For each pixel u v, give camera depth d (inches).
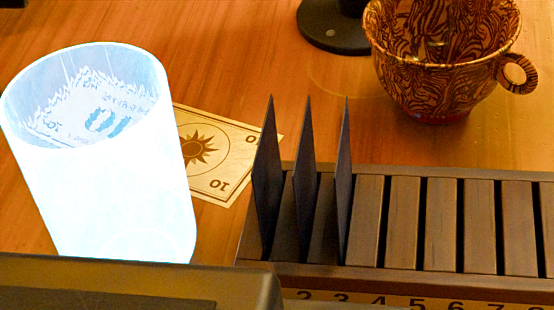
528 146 19.68
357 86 21.81
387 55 18.62
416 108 19.59
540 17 23.17
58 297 9.14
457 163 19.50
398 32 21.02
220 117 21.43
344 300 15.88
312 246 16.09
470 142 19.95
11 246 18.97
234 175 19.89
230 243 18.42
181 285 9.17
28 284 9.39
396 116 20.85
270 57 23.04
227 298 8.99
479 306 15.38
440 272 15.37
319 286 15.73
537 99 20.80
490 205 16.40
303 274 15.63
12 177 20.59
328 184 17.21
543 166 19.18
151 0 25.62
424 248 15.82
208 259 18.16
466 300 15.32
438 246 15.80
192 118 21.50
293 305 11.85
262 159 15.43
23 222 19.47
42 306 9.07
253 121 21.22
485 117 20.52
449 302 15.43
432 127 20.44
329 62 22.63
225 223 18.86
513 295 15.04
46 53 24.17
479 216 16.22
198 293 9.07
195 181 19.87
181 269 9.34
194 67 23.04
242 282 9.12
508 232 15.88
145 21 24.85
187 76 22.78
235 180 19.77
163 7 25.29
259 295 8.99
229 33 24.02
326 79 22.13
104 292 9.14
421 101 19.25
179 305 8.91
